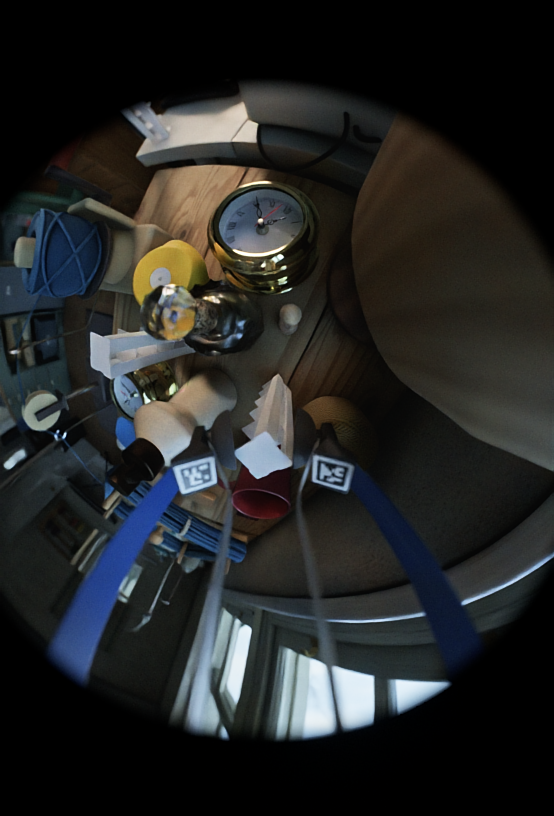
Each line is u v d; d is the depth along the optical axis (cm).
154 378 19.2
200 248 13.2
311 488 29.8
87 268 6.4
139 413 10.3
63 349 101.3
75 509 114.2
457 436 10.1
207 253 13.6
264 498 23.3
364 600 7.6
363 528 17.2
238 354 19.5
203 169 6.7
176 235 12.2
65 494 117.0
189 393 14.5
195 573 137.6
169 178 6.9
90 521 117.7
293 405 21.8
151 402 10.6
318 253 12.1
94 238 5.2
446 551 6.1
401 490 14.8
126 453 8.4
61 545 69.9
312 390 20.4
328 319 15.9
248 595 25.6
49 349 83.9
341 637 10.3
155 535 22.8
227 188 8.7
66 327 90.1
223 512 40.8
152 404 10.3
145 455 8.7
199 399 14.7
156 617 72.2
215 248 9.5
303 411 9.3
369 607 6.7
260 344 18.6
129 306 17.4
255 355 19.3
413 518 11.3
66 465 135.5
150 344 11.1
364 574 12.3
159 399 20.2
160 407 10.2
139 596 83.5
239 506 20.3
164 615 78.2
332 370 18.7
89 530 103.9
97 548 102.1
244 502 21.5
